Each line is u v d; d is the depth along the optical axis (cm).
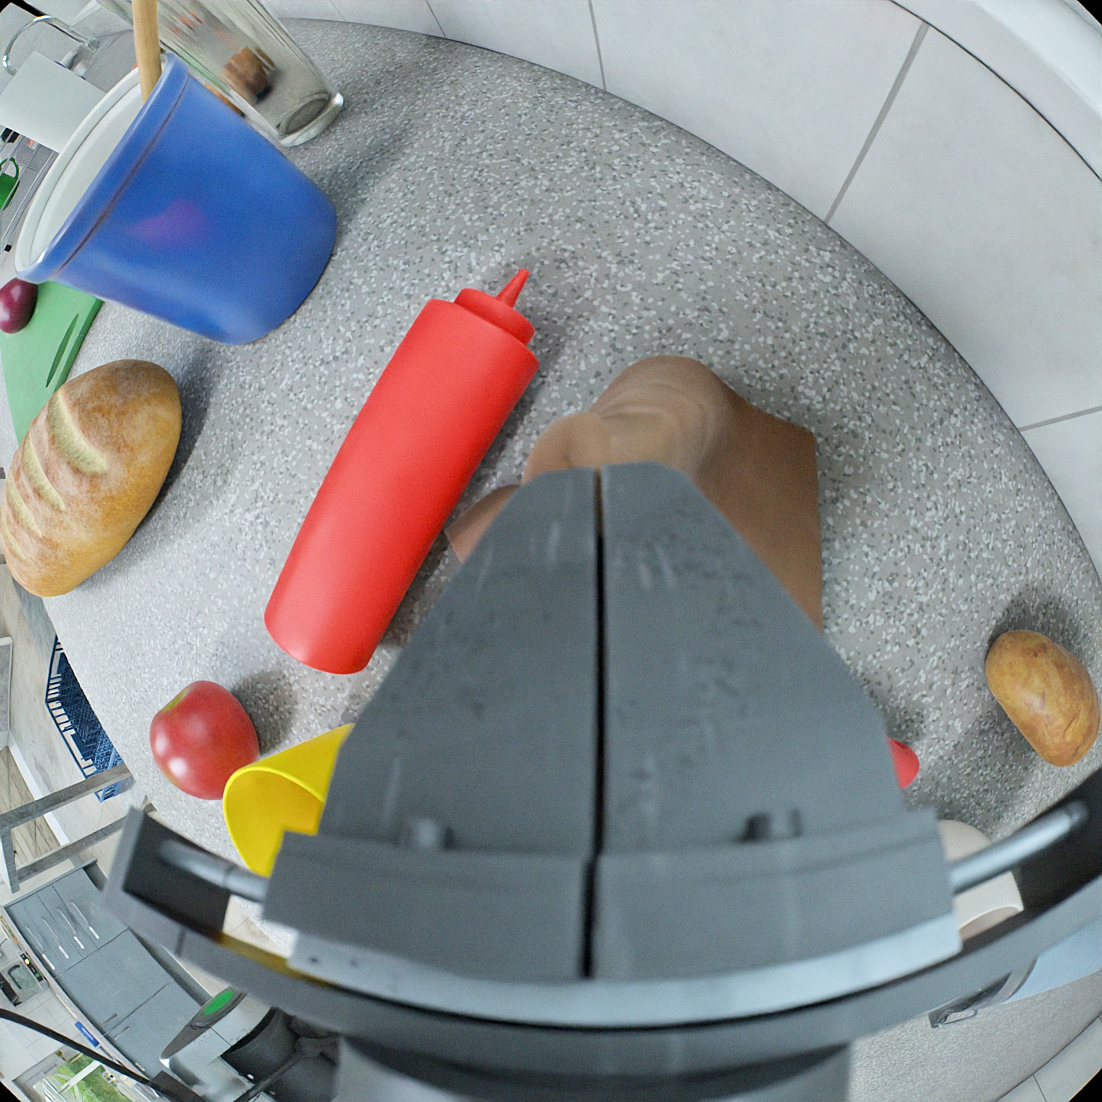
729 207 20.7
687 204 21.1
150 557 28.2
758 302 20.8
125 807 129.2
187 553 27.3
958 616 19.4
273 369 25.6
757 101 15.0
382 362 24.3
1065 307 10.0
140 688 29.2
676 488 8.8
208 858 5.4
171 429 24.3
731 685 5.9
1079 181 5.3
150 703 29.0
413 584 24.3
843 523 20.5
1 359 36.3
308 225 21.8
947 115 8.2
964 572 19.3
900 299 19.3
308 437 25.2
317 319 25.0
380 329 24.2
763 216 20.4
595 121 21.7
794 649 6.0
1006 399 17.5
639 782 5.2
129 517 24.4
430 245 23.6
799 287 20.4
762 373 21.0
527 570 8.0
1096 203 5.3
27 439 20.8
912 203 13.6
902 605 20.1
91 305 28.8
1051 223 7.9
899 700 20.1
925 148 10.5
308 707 25.9
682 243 21.3
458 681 6.7
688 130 20.5
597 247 22.1
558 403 22.7
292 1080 12.3
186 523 27.3
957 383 18.9
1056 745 13.8
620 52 17.1
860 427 20.2
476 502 23.6
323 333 24.9
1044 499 17.9
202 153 13.1
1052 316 11.0
